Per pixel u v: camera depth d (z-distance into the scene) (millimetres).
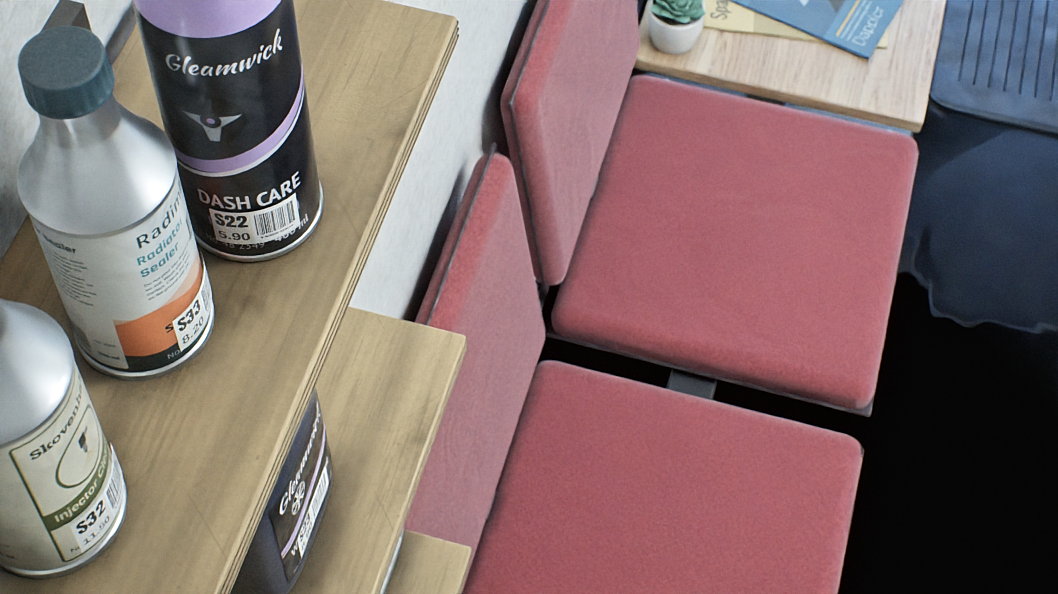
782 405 2612
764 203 2279
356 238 778
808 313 2177
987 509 2516
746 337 2153
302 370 736
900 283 2751
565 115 1993
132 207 645
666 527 1995
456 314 1694
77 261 659
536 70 1876
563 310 2176
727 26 2508
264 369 736
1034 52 3046
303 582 1008
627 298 2184
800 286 2201
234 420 721
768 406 2610
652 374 2639
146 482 702
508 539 1981
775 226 2257
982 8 3107
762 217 2265
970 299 2736
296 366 737
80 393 621
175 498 698
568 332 2180
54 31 611
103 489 662
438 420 1084
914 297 2736
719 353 2143
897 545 2478
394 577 1363
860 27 2506
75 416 617
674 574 1960
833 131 2356
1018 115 2959
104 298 679
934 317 2714
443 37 852
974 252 2791
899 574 2451
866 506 2514
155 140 657
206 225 753
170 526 691
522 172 1937
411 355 1102
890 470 2550
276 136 707
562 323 2176
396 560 1372
